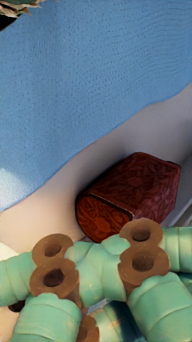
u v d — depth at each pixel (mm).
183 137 829
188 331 109
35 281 132
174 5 573
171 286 121
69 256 138
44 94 416
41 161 453
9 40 350
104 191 534
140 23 517
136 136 644
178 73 672
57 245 143
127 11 483
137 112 615
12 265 141
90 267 133
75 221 584
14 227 468
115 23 472
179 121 775
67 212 555
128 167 579
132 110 586
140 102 597
